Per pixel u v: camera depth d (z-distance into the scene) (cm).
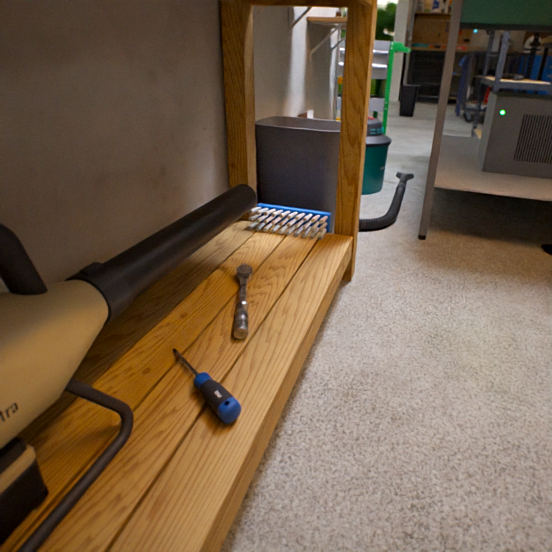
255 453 57.0
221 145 119.3
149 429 56.0
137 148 84.6
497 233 169.9
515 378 91.0
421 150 323.8
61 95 65.6
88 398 49.5
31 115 61.1
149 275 61.9
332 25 195.1
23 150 60.6
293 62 169.2
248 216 127.5
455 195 216.6
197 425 56.9
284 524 60.2
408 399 83.8
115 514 45.5
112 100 76.2
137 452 52.7
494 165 172.8
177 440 54.6
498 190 149.5
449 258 145.8
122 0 75.2
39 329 41.8
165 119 92.3
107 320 54.8
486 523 61.7
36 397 40.6
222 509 47.5
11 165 59.2
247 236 117.0
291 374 70.9
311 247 112.4
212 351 71.2
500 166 172.3
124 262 59.2
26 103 60.1
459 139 247.9
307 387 85.5
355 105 106.6
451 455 72.2
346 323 106.9
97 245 77.6
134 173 84.8
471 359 96.2
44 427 55.9
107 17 72.4
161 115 90.7
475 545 58.8
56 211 67.7
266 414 59.6
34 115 61.6
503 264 143.4
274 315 82.0
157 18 85.1
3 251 41.3
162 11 86.3
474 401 84.1
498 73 278.6
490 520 62.1
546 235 170.4
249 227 121.1
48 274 67.8
